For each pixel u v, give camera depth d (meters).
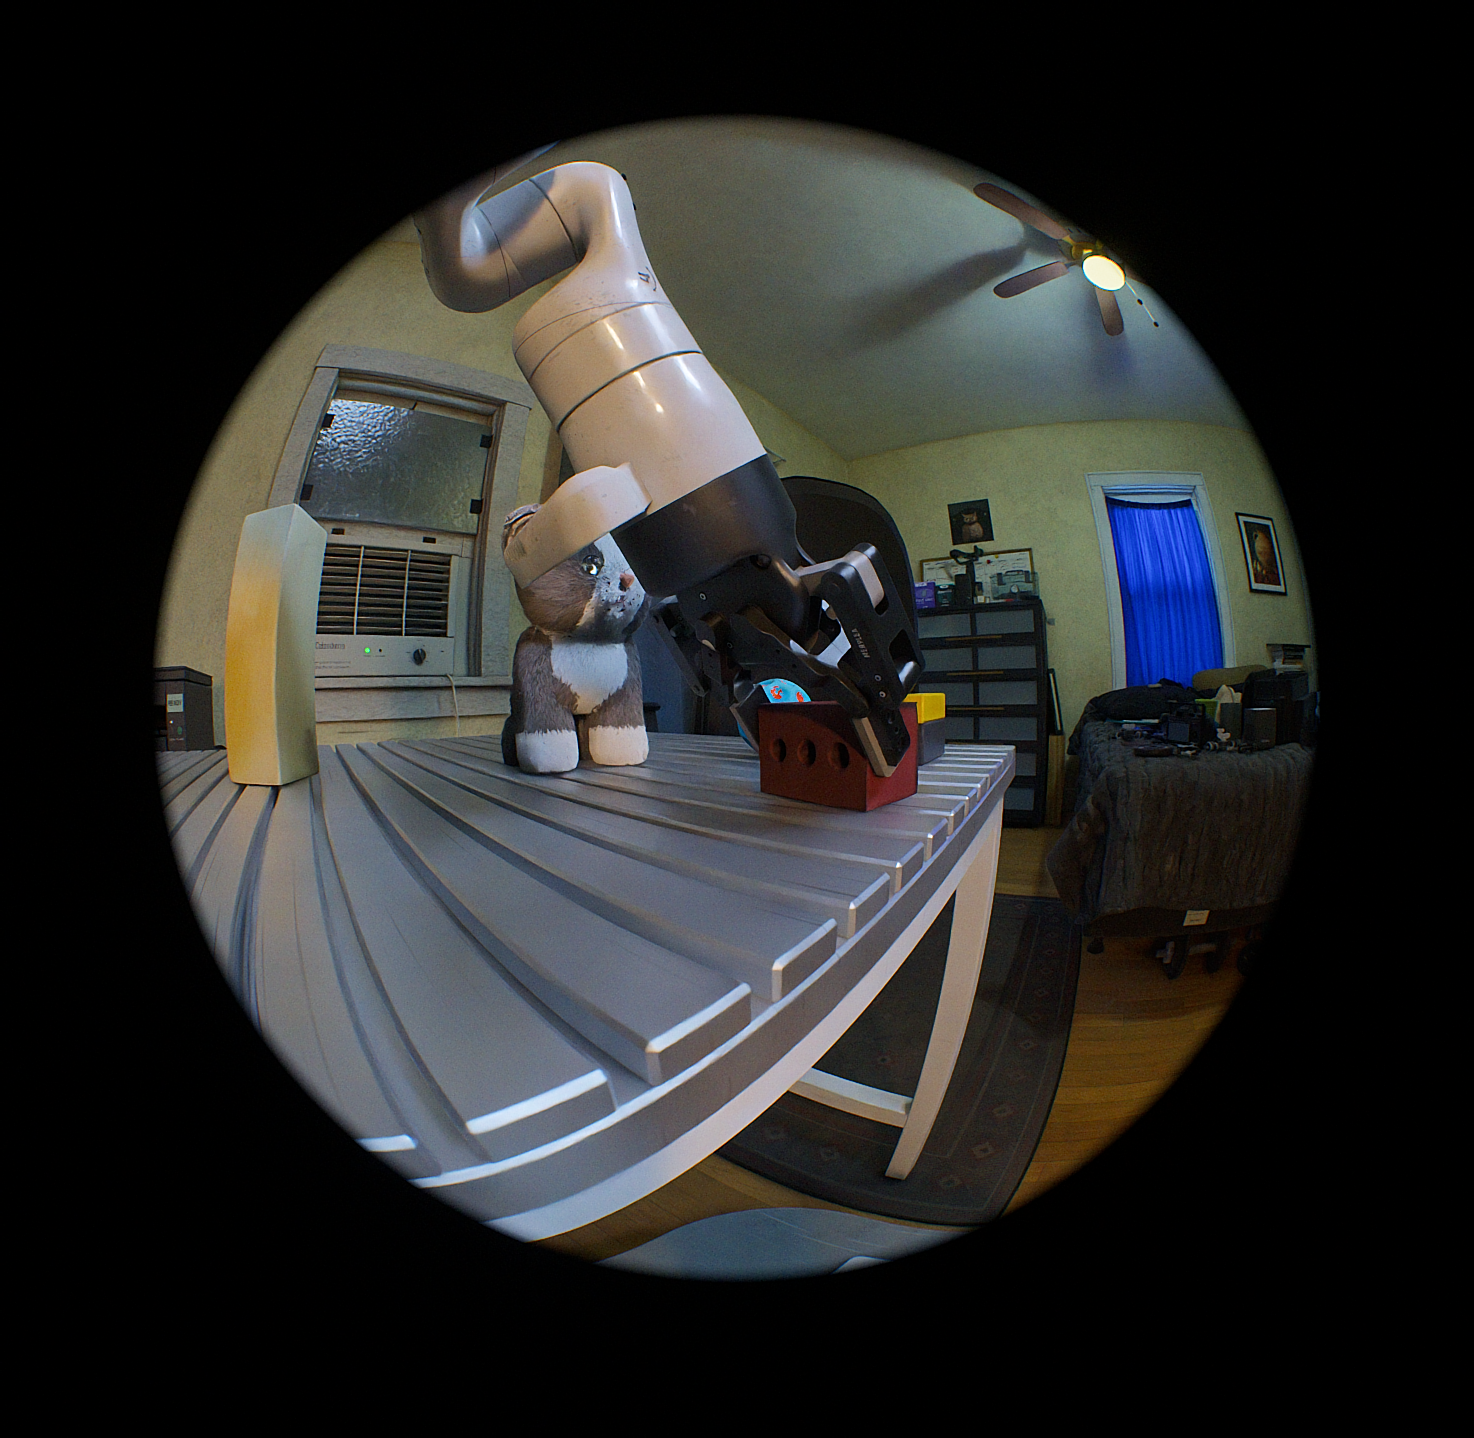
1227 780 0.593
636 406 0.146
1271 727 0.582
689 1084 0.069
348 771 0.361
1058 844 0.891
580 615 0.338
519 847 0.169
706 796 0.269
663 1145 0.062
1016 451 2.537
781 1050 0.093
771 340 1.936
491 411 1.318
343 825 0.168
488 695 1.334
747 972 0.097
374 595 1.094
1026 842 2.052
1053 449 2.366
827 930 0.109
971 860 0.301
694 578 0.176
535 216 0.103
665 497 0.161
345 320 0.721
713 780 0.320
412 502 1.134
